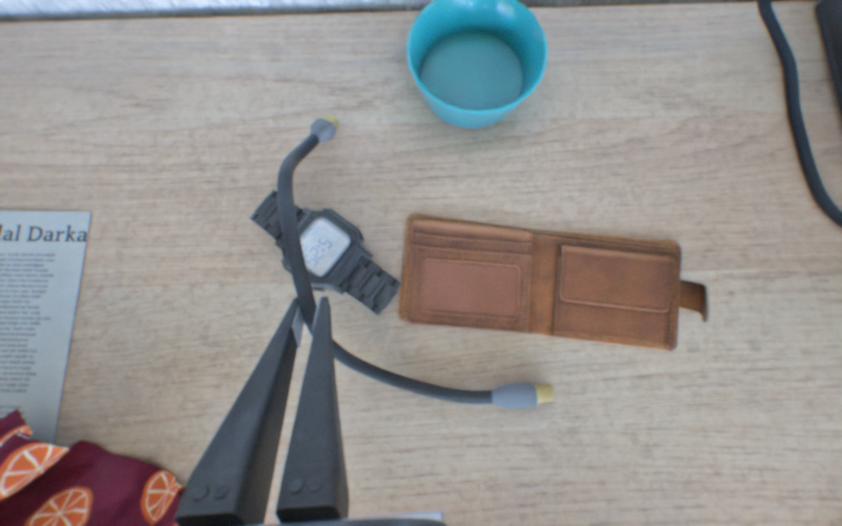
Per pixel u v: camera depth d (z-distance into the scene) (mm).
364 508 226
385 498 227
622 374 238
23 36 281
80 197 260
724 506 225
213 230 255
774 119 267
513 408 226
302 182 261
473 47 272
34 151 266
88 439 233
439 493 227
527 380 238
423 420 234
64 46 280
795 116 262
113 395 238
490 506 226
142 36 281
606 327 240
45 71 276
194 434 233
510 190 259
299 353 241
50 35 281
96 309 247
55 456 201
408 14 283
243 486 121
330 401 145
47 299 247
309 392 148
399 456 231
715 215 256
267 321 245
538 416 234
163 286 249
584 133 266
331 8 293
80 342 243
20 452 187
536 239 250
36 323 245
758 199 257
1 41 281
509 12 256
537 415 234
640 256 246
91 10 289
